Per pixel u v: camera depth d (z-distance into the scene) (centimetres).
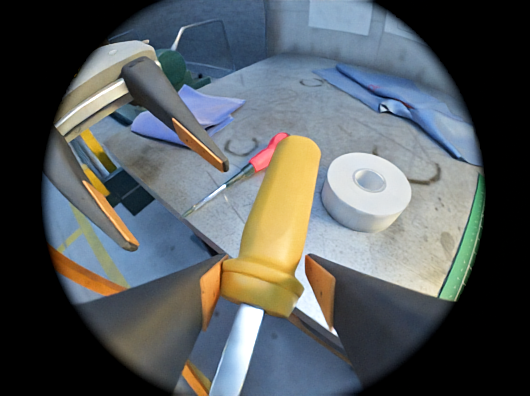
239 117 38.9
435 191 24.8
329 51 62.2
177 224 123.7
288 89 46.4
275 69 56.5
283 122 36.9
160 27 94.3
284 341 81.6
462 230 20.7
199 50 90.2
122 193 52.0
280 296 6.4
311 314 16.8
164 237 118.0
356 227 21.3
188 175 28.9
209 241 23.6
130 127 39.6
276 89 46.8
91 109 11.2
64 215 132.0
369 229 21.0
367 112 38.4
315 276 7.2
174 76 60.5
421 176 26.7
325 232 22.0
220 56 85.2
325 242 21.2
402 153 30.0
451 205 23.1
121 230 7.6
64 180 7.7
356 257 19.9
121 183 50.5
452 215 22.1
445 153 29.8
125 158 32.6
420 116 33.4
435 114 32.2
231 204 25.1
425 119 32.6
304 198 9.1
